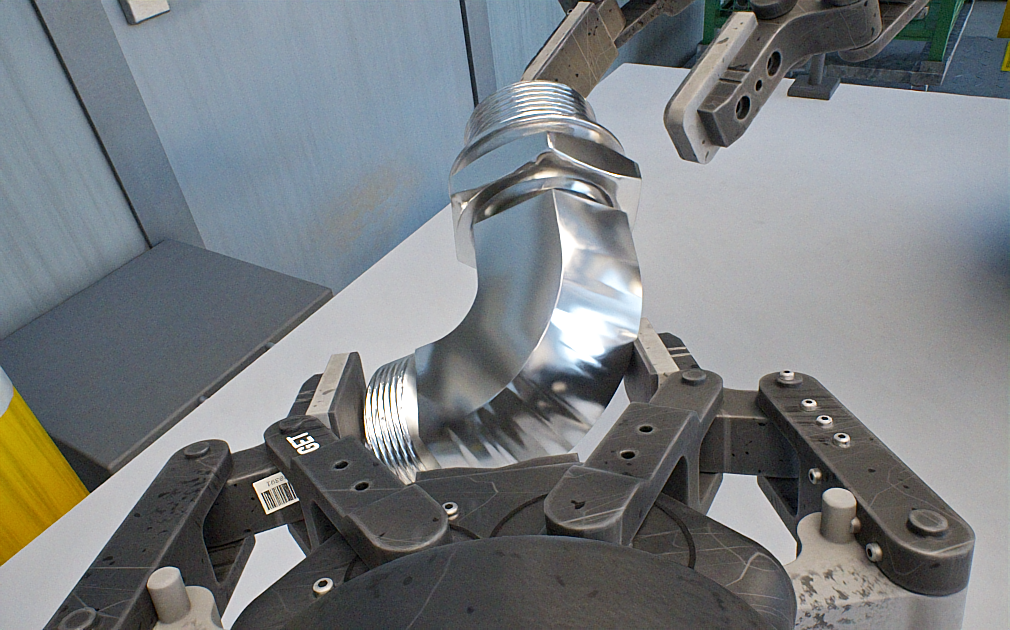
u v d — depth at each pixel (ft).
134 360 3.382
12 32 3.408
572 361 0.576
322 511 0.453
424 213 6.430
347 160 5.468
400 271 2.748
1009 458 1.787
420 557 0.249
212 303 3.681
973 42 9.815
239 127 4.595
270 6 4.564
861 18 0.628
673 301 2.419
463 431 0.578
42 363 3.446
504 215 0.638
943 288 2.314
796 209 2.772
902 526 0.356
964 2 9.146
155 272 3.984
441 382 0.598
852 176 2.914
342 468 0.431
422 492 0.384
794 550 1.659
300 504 0.519
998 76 8.901
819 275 2.439
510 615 0.217
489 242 0.634
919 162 2.940
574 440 0.589
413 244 2.890
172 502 0.447
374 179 5.772
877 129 3.202
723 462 0.515
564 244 0.594
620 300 0.602
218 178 4.559
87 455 2.929
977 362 2.049
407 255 2.831
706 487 0.508
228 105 4.488
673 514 0.388
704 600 0.243
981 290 2.286
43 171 3.676
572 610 0.219
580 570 0.237
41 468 2.408
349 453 0.446
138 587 0.377
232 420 2.210
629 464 0.401
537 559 0.240
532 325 0.574
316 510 0.451
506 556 0.242
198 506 0.448
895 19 0.649
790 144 3.185
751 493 1.793
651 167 3.165
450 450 0.591
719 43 0.656
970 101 3.311
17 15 3.408
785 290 2.397
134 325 3.606
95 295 3.868
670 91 3.789
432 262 2.771
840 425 0.444
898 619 0.353
